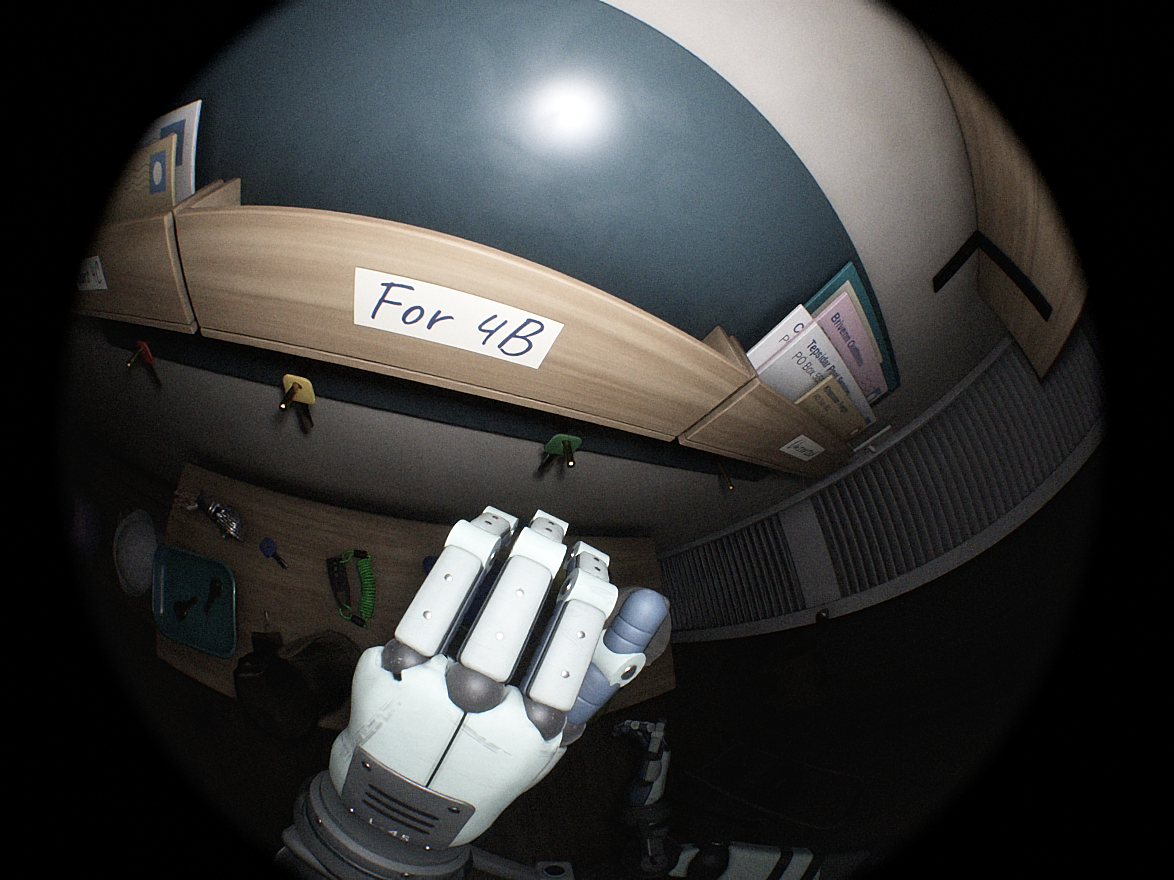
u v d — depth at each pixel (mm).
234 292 55
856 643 1327
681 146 77
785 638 1672
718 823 505
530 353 113
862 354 156
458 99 54
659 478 364
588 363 121
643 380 133
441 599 62
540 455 285
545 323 102
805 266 120
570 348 113
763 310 147
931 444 345
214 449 201
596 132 73
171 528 126
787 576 619
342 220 56
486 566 77
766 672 1302
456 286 84
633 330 109
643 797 166
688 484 395
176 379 104
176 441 165
